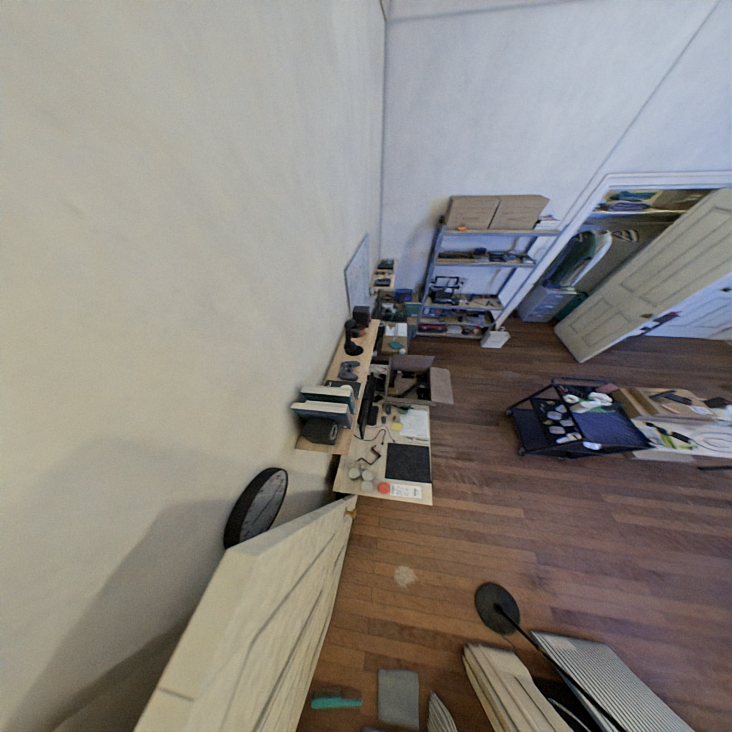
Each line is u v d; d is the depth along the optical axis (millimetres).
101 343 240
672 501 1804
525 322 3652
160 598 355
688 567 1527
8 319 180
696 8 1187
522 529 1704
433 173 1934
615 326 2523
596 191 1894
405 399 1637
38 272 192
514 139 1694
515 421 2238
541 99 1513
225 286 398
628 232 2431
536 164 1803
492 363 2997
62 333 210
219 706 220
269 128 455
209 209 346
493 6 1243
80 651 259
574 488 1893
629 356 3012
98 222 224
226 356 425
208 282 362
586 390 1738
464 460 2089
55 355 208
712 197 1838
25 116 175
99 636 277
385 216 2288
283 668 487
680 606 1401
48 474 214
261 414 576
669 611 1388
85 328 226
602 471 1983
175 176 290
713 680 1208
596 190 1889
